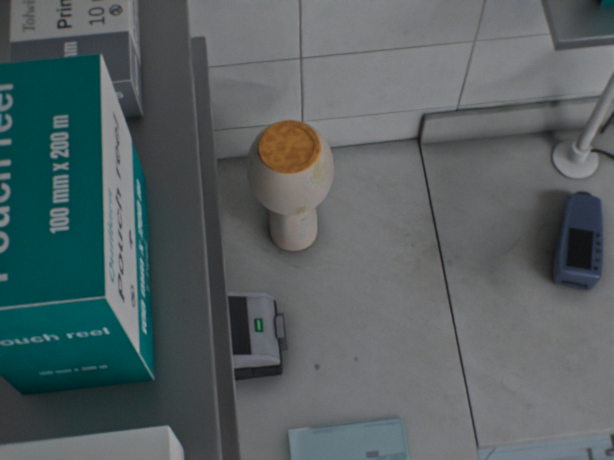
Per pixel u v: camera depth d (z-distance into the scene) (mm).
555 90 1719
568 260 1633
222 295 1181
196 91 1315
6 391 820
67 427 807
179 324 848
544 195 1762
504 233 1728
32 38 906
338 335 1641
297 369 1614
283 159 1434
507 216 1743
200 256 877
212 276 1192
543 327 1648
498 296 1673
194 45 1349
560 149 1796
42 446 710
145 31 990
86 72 714
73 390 821
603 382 1605
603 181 1775
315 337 1640
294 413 1581
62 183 672
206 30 1437
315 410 1583
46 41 905
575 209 1677
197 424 808
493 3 1461
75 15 918
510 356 1625
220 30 1441
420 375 1610
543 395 1595
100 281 639
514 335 1641
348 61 1557
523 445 1710
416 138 1821
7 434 804
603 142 1813
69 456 707
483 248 1714
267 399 1591
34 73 714
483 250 1713
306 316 1657
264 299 1560
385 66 1583
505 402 1589
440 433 1566
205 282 865
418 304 1667
